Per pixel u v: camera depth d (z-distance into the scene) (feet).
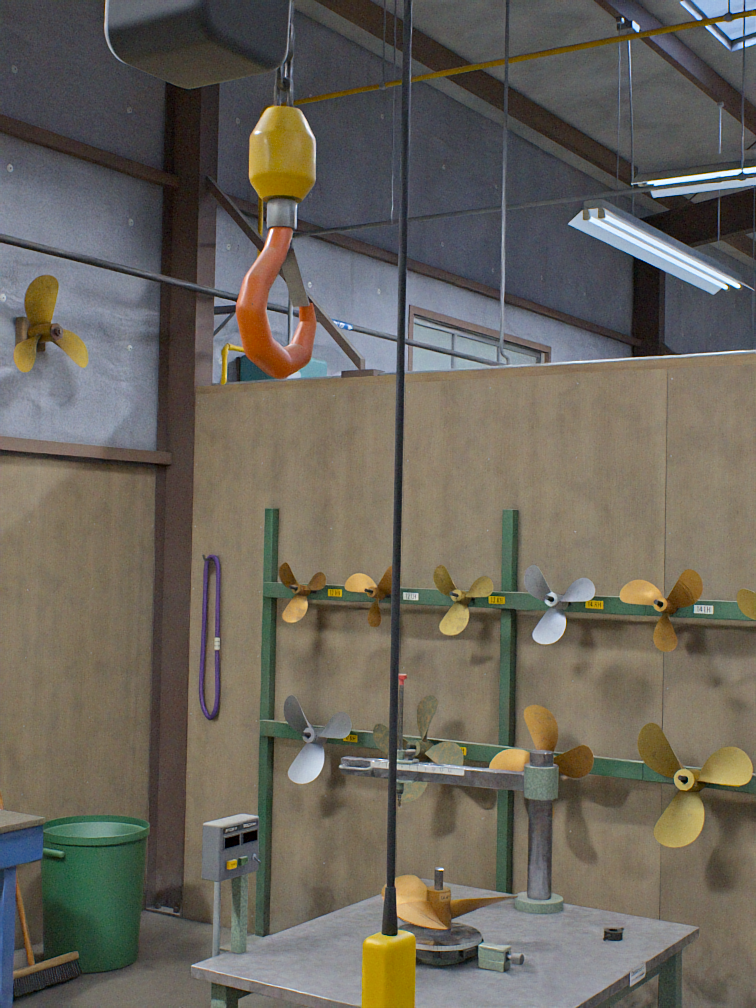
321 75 26.437
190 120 22.631
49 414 20.556
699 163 22.297
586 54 29.067
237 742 21.397
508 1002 10.301
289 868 20.767
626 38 19.336
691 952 17.312
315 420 20.797
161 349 22.554
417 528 19.742
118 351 21.848
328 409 20.673
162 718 22.504
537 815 12.940
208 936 20.902
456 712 19.285
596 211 25.372
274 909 20.893
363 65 27.657
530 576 17.995
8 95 19.869
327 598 20.228
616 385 18.139
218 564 21.592
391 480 20.013
